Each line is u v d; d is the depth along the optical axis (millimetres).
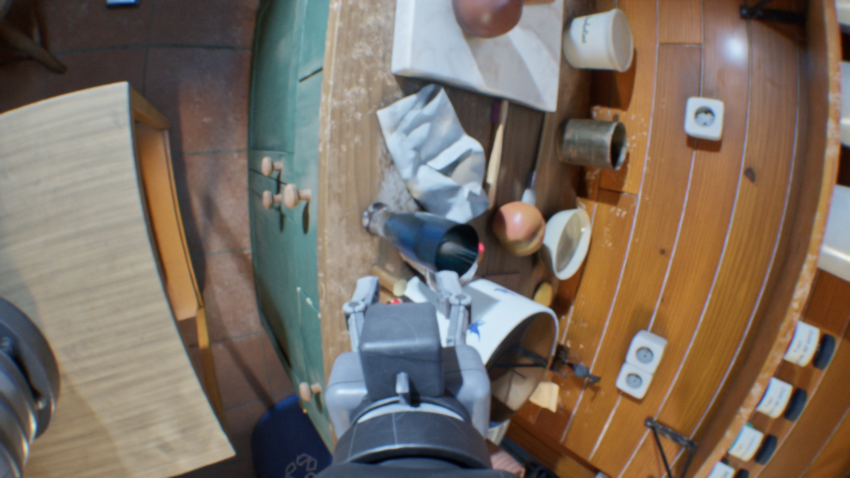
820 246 223
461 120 426
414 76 349
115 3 480
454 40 339
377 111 348
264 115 676
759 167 389
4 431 111
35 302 216
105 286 280
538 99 461
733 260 448
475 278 432
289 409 1196
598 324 683
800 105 303
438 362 86
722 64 398
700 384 503
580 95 595
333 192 346
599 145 512
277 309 760
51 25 391
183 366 365
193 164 834
